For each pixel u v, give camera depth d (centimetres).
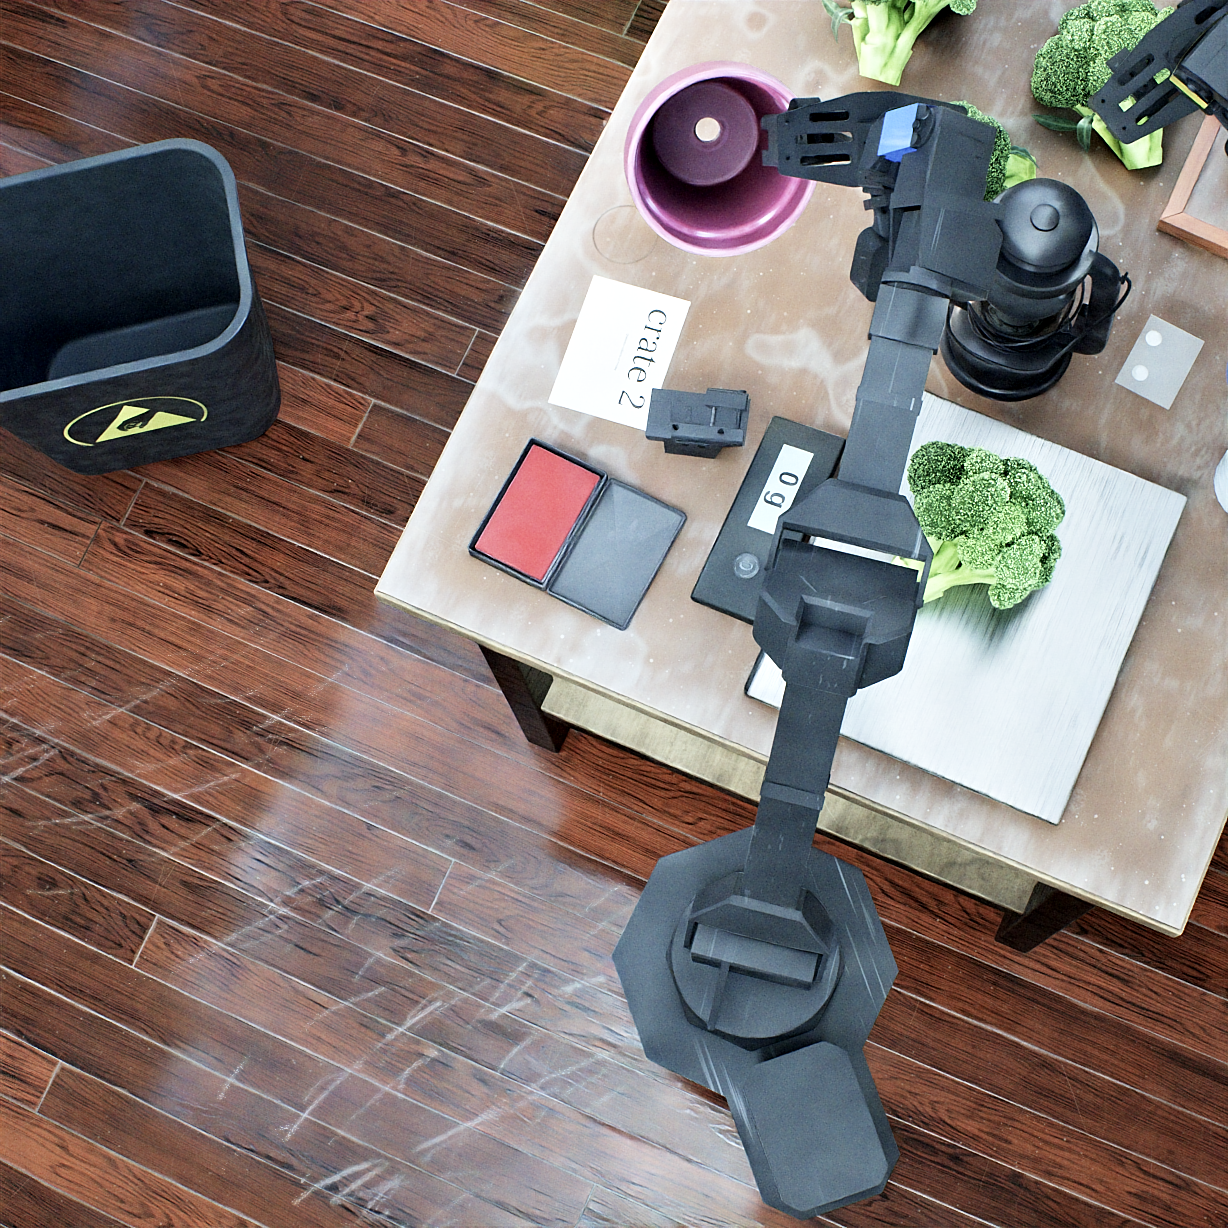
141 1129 236.1
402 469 254.9
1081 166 178.2
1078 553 165.8
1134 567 165.2
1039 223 150.6
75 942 242.1
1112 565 165.4
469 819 243.4
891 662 131.5
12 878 244.4
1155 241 176.1
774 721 167.3
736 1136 232.6
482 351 258.1
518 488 171.9
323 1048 237.5
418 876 242.0
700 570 170.8
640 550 171.2
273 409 252.9
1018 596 155.5
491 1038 236.9
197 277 253.2
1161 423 171.9
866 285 143.7
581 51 268.1
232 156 266.9
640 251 178.2
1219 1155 229.1
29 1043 239.3
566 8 269.9
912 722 163.0
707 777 218.4
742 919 146.1
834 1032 159.9
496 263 261.0
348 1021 238.2
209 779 246.2
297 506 254.3
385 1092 235.9
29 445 258.3
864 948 161.4
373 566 251.8
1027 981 235.3
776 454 171.1
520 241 261.6
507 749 245.3
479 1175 233.0
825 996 153.5
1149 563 165.3
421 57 269.1
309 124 267.5
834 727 133.4
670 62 182.7
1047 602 164.9
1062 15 182.0
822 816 216.7
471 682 247.6
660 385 174.9
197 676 249.5
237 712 248.1
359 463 255.3
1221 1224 227.1
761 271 177.2
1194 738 165.1
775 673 164.6
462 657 248.4
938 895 238.3
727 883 147.0
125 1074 237.8
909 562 160.9
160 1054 238.2
